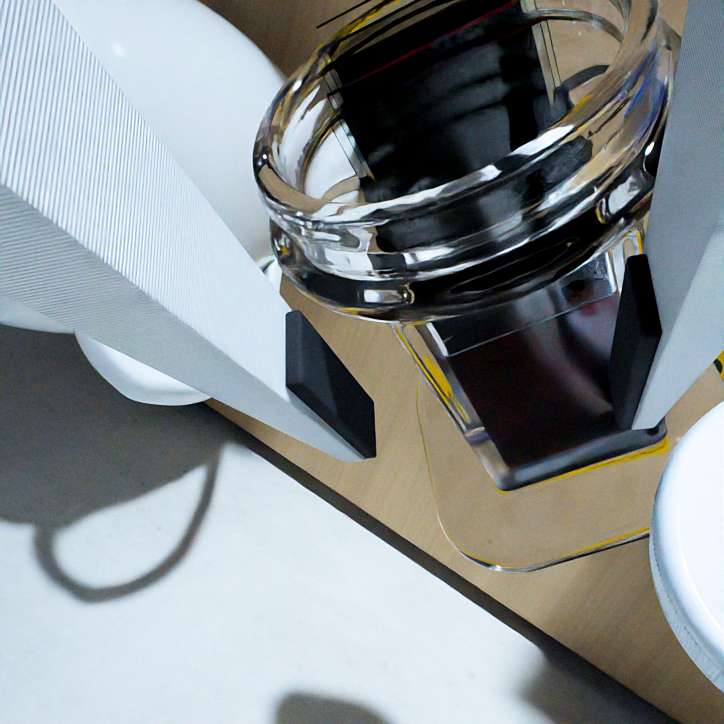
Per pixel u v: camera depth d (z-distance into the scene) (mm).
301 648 282
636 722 317
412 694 283
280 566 318
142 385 200
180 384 208
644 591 299
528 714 297
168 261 52
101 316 51
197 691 249
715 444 112
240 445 389
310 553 333
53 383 374
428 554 367
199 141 219
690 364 70
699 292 54
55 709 225
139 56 204
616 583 304
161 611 273
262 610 292
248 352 65
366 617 311
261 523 339
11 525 282
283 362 74
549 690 314
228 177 233
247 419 379
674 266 58
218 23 243
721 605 100
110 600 268
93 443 344
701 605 101
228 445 385
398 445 337
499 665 316
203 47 225
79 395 374
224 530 325
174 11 222
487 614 343
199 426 390
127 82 200
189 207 57
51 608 256
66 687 232
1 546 271
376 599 323
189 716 239
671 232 57
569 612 319
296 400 77
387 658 295
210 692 250
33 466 315
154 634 263
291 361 74
